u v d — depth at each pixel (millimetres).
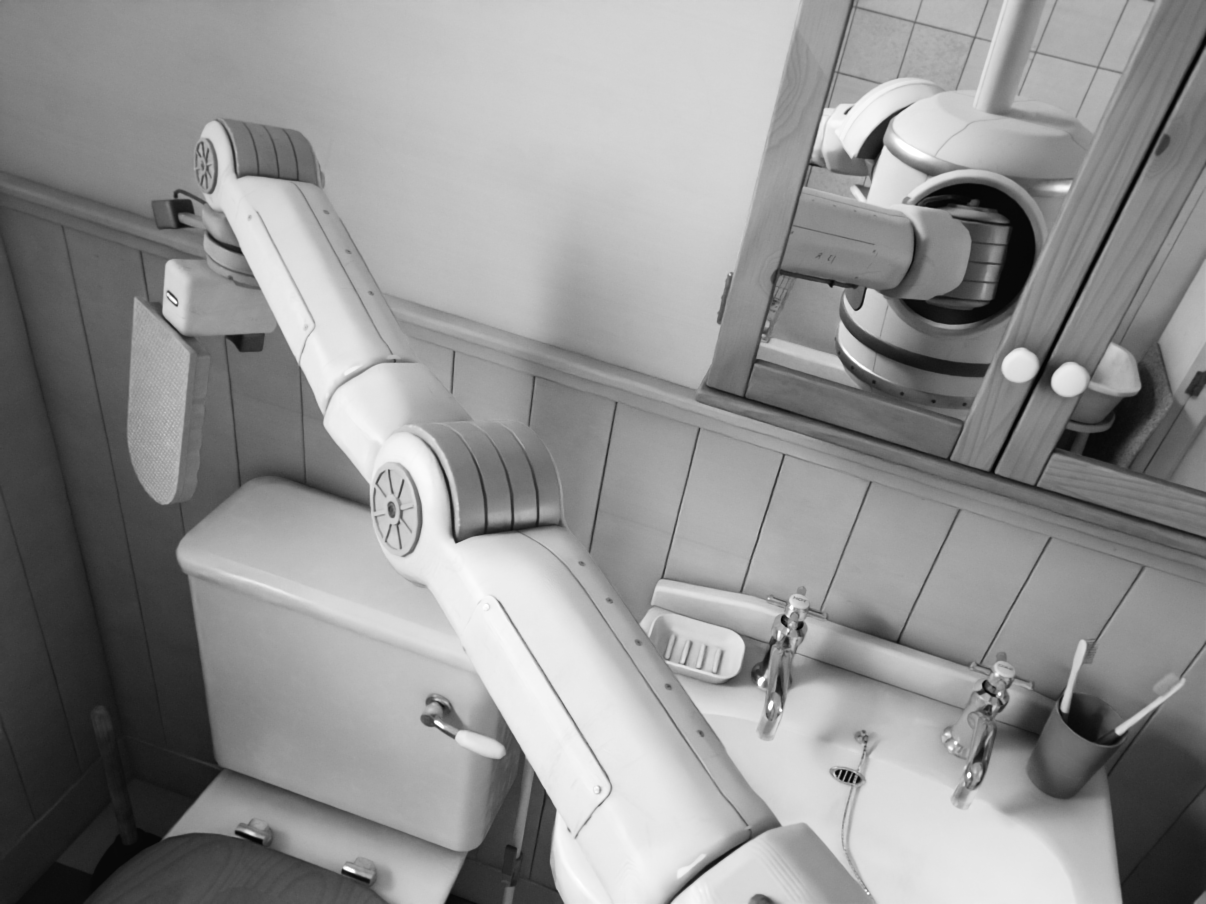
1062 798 1087
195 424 845
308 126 1023
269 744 1320
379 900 1252
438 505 581
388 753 1260
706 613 1191
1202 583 1016
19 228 1184
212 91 1032
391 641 1124
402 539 605
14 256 1210
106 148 1106
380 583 1163
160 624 1550
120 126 1085
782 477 1088
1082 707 1085
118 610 1559
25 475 1345
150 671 1629
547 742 526
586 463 1150
